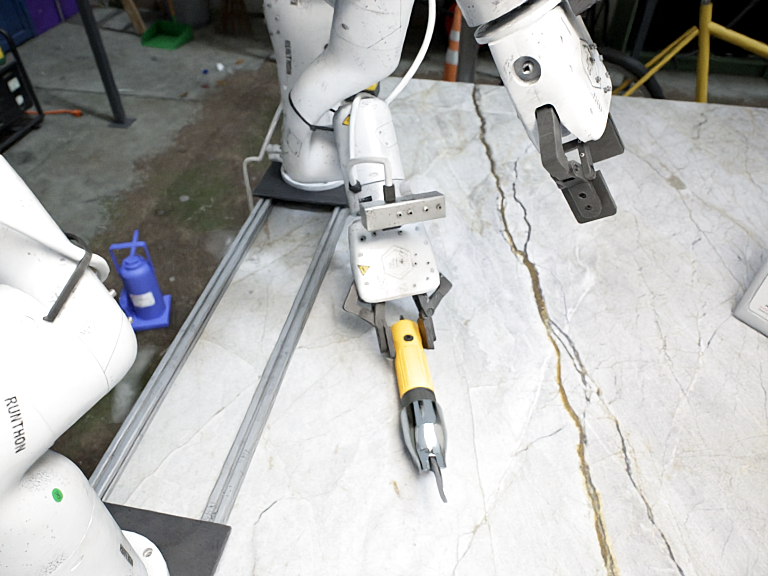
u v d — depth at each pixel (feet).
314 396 2.296
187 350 2.430
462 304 2.688
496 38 1.332
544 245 3.018
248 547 1.858
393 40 2.082
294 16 2.613
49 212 7.507
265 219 3.141
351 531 1.900
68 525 1.226
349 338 2.526
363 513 1.945
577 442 2.154
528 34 1.271
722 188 3.432
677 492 2.011
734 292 2.766
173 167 8.334
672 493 2.008
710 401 2.296
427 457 1.944
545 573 1.808
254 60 11.266
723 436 2.178
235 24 12.742
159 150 8.696
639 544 1.877
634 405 2.279
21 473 1.085
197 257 6.867
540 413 2.247
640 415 2.244
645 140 3.853
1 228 1.036
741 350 2.495
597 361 2.443
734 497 1.999
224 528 1.815
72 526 1.239
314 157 2.409
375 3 1.949
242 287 2.760
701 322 2.617
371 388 2.328
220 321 2.594
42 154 8.579
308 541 1.874
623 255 2.963
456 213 3.221
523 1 1.259
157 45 11.776
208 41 11.981
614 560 1.839
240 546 1.860
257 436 2.128
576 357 2.458
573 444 2.147
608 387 2.343
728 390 2.337
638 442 2.156
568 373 2.394
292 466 2.071
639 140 3.852
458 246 3.005
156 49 11.634
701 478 2.051
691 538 1.893
